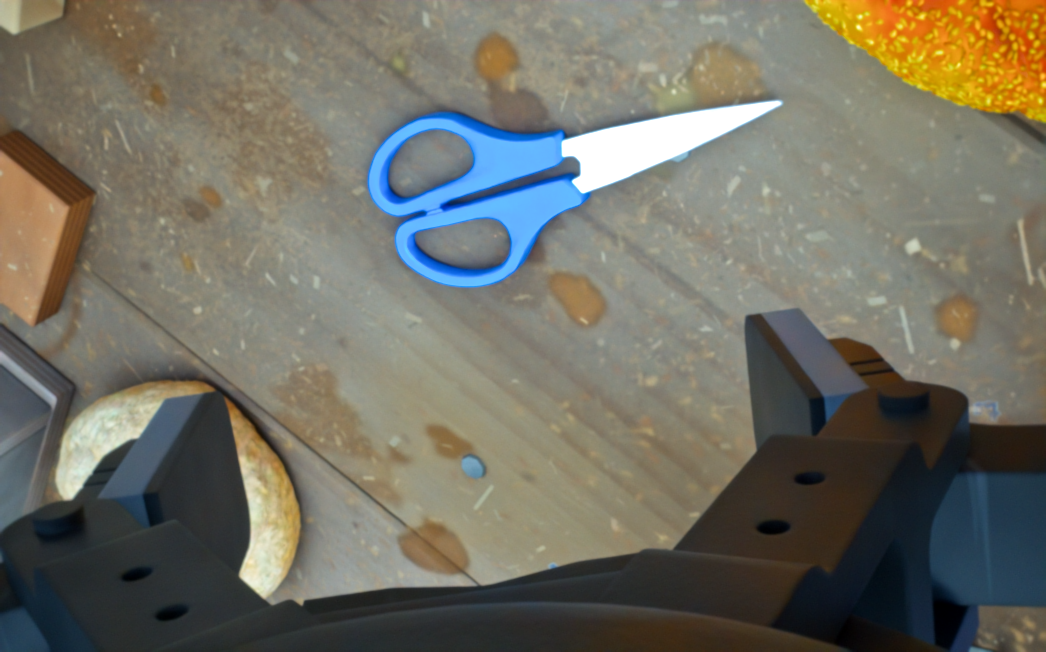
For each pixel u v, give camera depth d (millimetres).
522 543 479
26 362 562
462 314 443
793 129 358
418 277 445
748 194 373
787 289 381
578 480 452
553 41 381
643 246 397
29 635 129
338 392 490
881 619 113
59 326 553
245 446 505
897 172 349
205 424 165
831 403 141
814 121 354
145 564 109
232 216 475
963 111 334
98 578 107
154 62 459
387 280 453
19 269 523
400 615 51
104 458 166
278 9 423
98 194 504
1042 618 389
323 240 459
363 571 530
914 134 342
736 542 98
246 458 502
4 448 545
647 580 89
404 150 424
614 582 89
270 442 521
